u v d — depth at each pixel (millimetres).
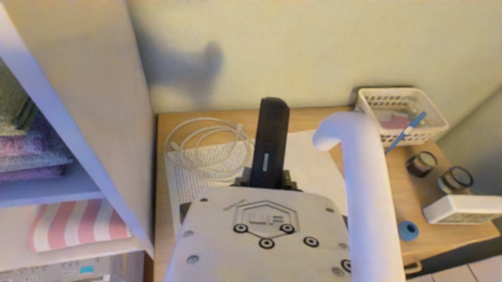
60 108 212
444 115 1006
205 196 177
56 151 303
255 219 153
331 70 701
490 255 990
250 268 115
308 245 132
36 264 521
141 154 500
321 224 152
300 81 713
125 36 437
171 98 676
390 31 632
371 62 705
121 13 421
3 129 248
